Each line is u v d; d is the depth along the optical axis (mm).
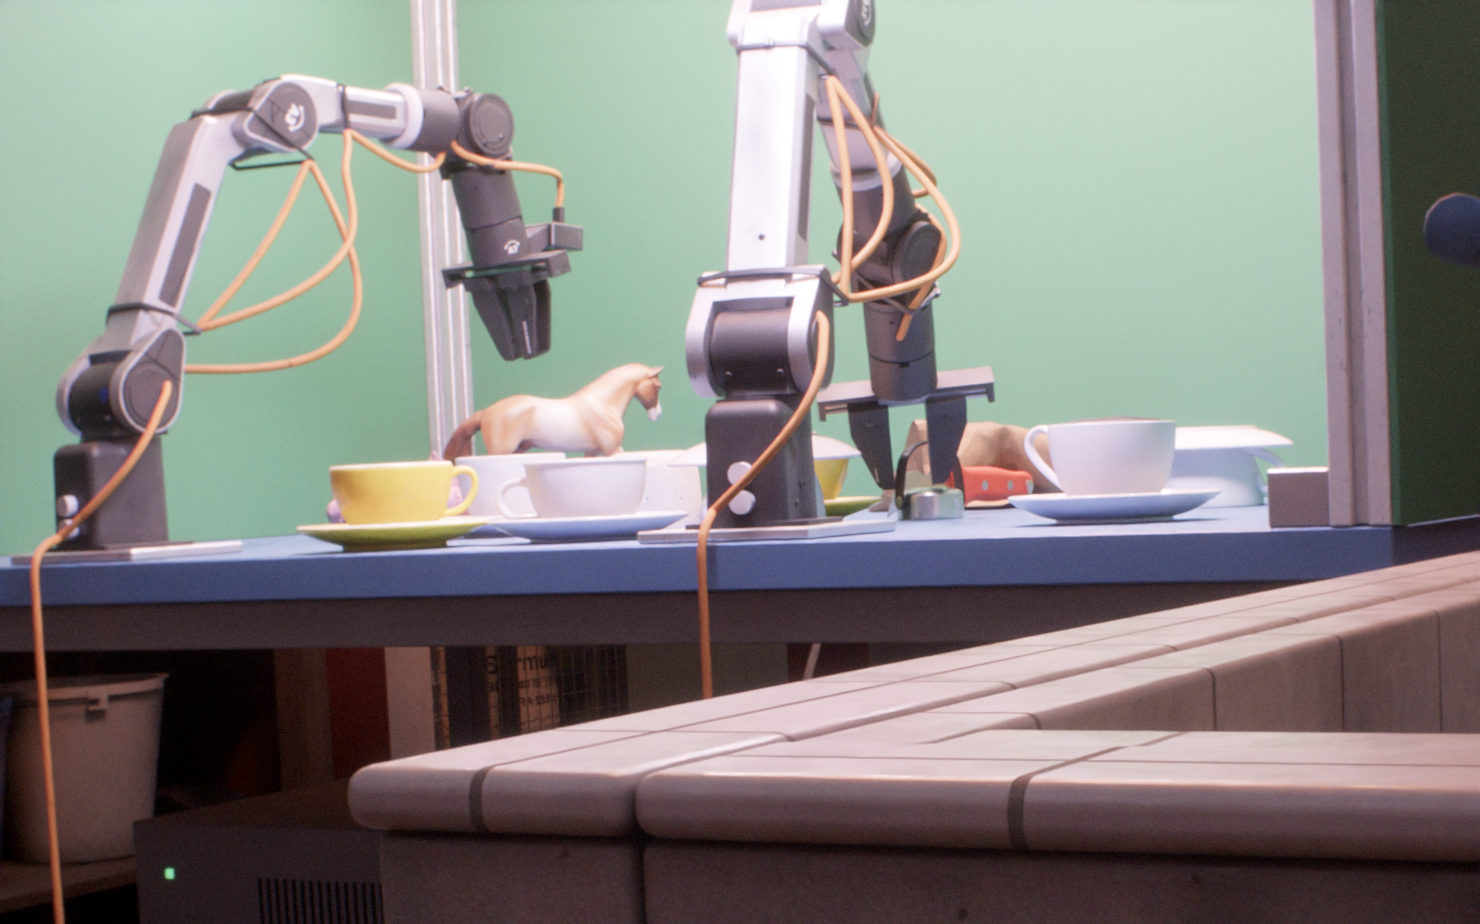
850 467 2917
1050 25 2757
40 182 2512
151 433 2043
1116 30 2726
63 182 2541
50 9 2515
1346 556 1589
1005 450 2638
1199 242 2714
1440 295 1657
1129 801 411
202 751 4366
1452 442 1685
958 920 431
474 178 2386
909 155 2024
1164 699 605
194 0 2709
